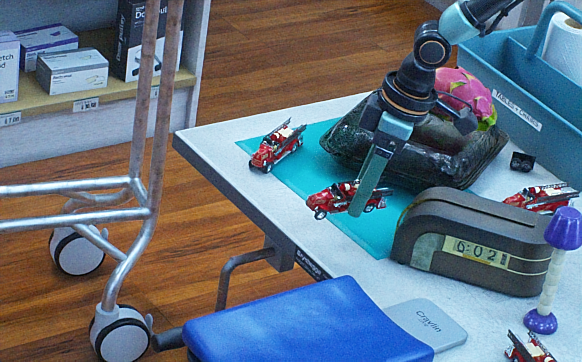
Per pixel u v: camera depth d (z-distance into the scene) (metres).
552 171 2.156
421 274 1.890
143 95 2.771
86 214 2.736
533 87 2.308
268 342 1.659
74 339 2.859
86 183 2.832
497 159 2.176
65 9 3.569
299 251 1.907
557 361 1.710
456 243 1.867
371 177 1.846
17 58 3.232
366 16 4.330
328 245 1.916
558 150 2.132
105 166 3.414
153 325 2.932
